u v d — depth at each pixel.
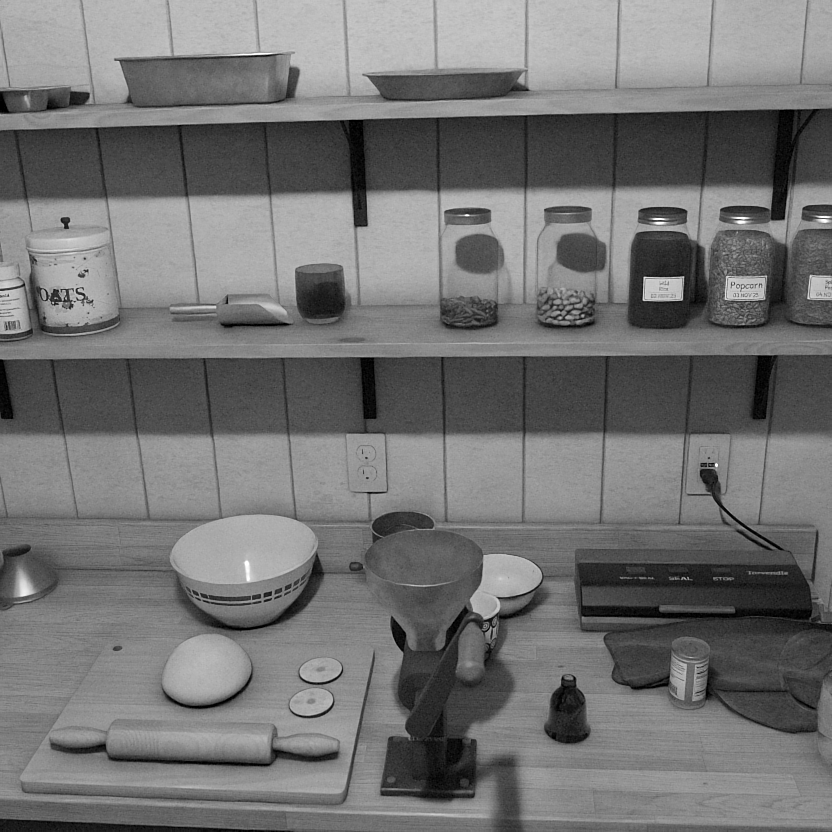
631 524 1.799
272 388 1.775
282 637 1.671
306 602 1.774
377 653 1.618
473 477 1.802
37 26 1.594
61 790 1.323
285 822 1.297
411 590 1.180
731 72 1.533
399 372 1.746
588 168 1.600
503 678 1.543
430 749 1.303
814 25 1.500
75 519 1.890
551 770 1.344
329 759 1.349
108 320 1.598
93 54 1.602
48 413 1.829
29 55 1.611
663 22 1.517
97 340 1.547
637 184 1.603
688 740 1.392
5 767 1.381
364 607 1.753
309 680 1.514
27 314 1.568
